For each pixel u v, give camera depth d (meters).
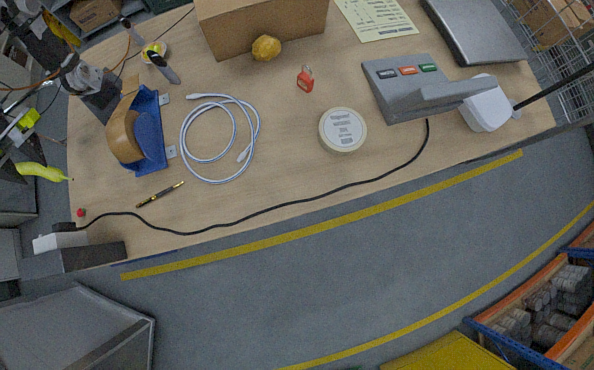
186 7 0.578
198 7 0.402
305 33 0.542
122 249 0.457
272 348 1.213
